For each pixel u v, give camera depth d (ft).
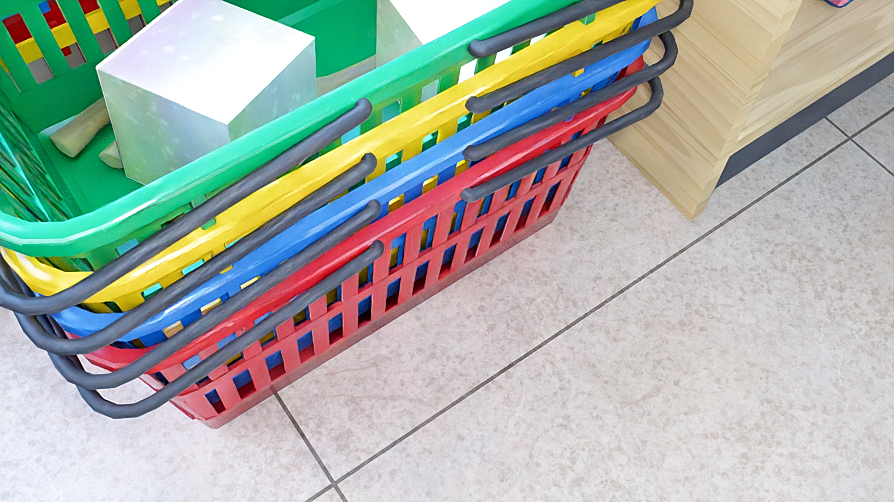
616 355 2.489
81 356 2.458
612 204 2.755
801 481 2.312
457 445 2.346
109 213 1.322
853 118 2.952
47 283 1.426
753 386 2.448
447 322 2.533
